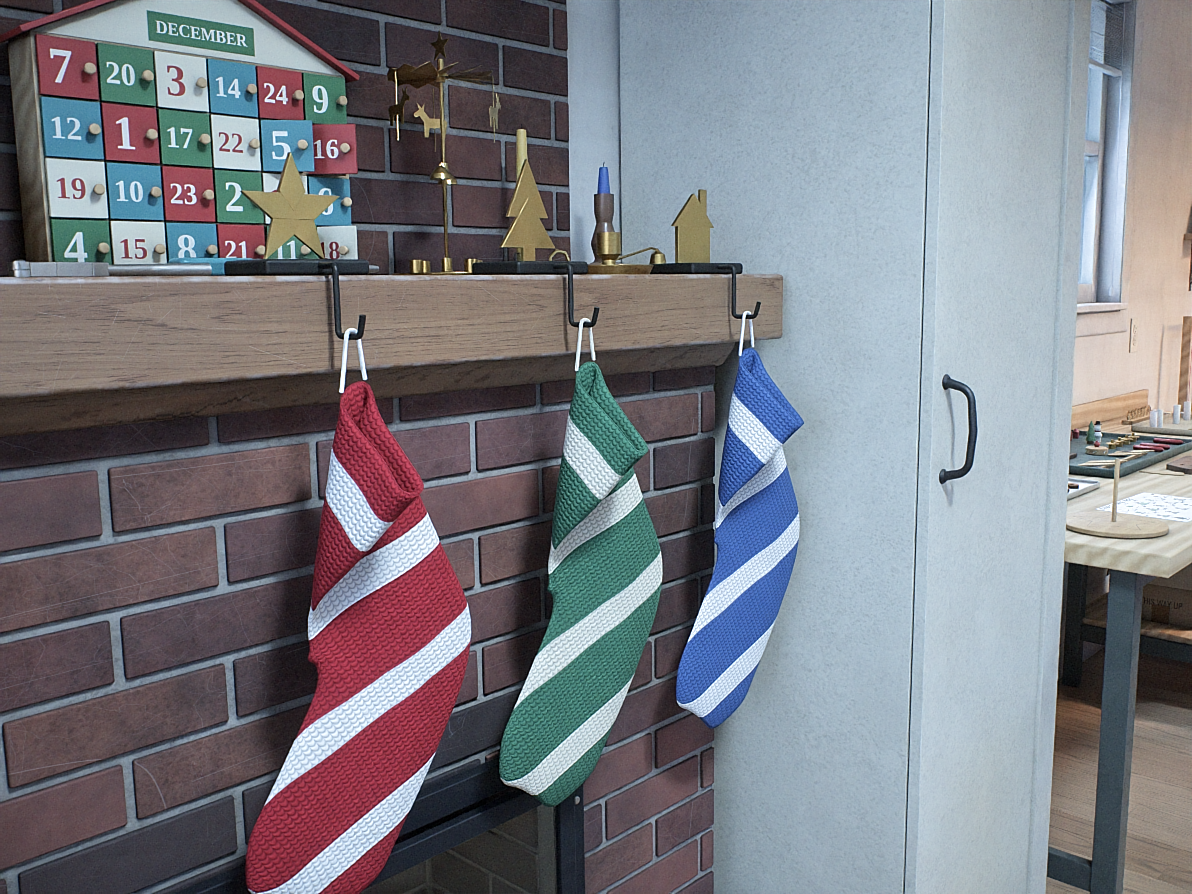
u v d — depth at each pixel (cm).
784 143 153.5
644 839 149.9
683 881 157.5
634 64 170.7
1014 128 155.1
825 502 155.9
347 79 128.9
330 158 125.3
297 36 122.1
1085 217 351.4
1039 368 169.6
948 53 137.1
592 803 142.0
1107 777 190.0
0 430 84.9
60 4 112.0
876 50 142.2
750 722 170.1
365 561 101.1
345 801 101.9
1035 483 172.8
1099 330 339.3
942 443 145.9
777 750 167.0
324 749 100.0
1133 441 295.8
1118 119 345.4
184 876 100.9
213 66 116.0
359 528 93.8
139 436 93.6
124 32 109.5
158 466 95.0
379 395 110.7
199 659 99.6
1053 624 182.1
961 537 154.8
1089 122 347.0
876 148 143.9
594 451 116.4
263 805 105.9
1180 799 261.4
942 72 136.6
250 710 103.9
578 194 170.2
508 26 155.1
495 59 153.9
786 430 135.8
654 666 148.7
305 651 107.7
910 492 146.4
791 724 164.6
